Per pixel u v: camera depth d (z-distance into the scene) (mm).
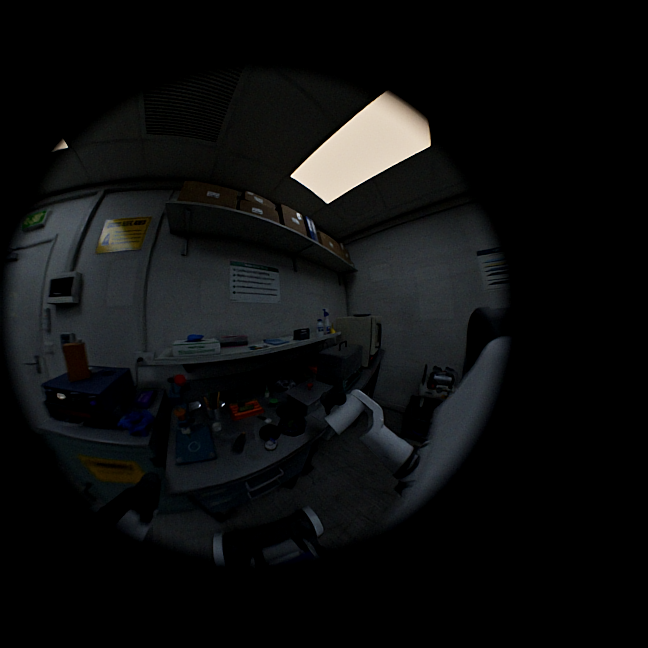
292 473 284
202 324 744
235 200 585
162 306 632
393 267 927
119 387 299
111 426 156
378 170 307
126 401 312
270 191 865
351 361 596
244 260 892
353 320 928
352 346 722
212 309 777
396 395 769
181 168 476
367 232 1118
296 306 1104
